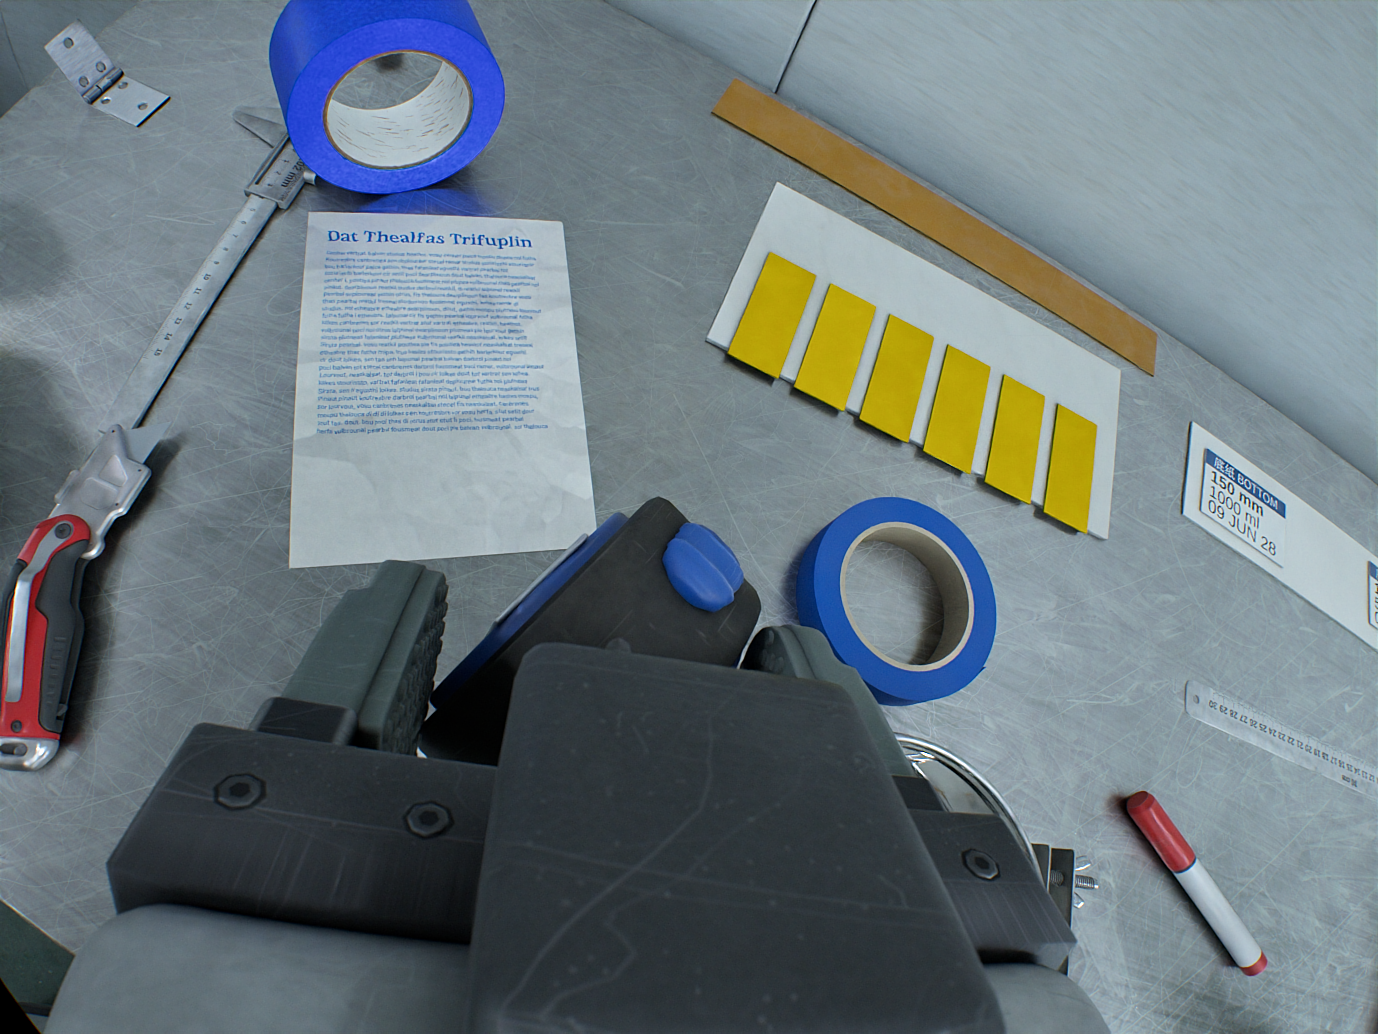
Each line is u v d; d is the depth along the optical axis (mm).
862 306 493
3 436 315
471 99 394
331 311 389
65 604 286
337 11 326
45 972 806
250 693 312
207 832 59
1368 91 405
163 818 59
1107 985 372
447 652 344
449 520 366
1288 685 491
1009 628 439
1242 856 427
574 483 393
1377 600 552
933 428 471
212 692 307
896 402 471
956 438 474
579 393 414
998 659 428
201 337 363
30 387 327
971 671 391
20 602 274
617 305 444
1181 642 475
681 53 547
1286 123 449
